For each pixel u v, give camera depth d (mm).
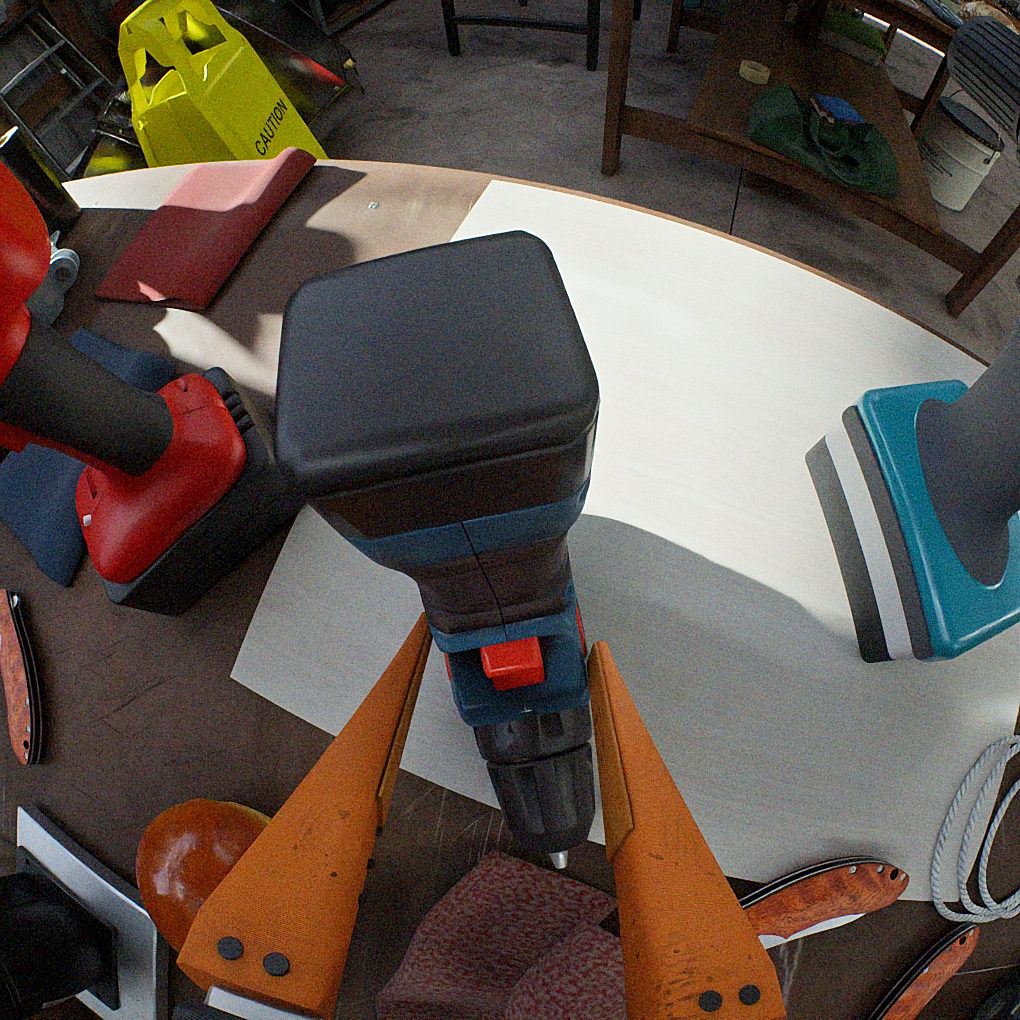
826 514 235
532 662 144
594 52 1523
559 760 177
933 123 1135
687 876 87
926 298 1218
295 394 69
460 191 323
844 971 168
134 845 210
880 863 172
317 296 76
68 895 177
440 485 69
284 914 65
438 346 70
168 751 226
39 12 669
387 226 316
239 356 293
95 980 151
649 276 288
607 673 156
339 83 1151
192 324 306
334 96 1191
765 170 1147
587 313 282
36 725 220
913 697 210
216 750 226
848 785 201
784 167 1106
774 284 284
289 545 253
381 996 161
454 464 66
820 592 230
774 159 1098
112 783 221
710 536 242
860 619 215
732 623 230
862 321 275
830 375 264
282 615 243
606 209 307
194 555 218
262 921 63
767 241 1286
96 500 192
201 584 240
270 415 278
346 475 65
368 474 65
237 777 222
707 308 280
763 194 1351
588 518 248
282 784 221
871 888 167
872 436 184
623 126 1207
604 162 1339
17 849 184
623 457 256
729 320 277
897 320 274
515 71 1639
